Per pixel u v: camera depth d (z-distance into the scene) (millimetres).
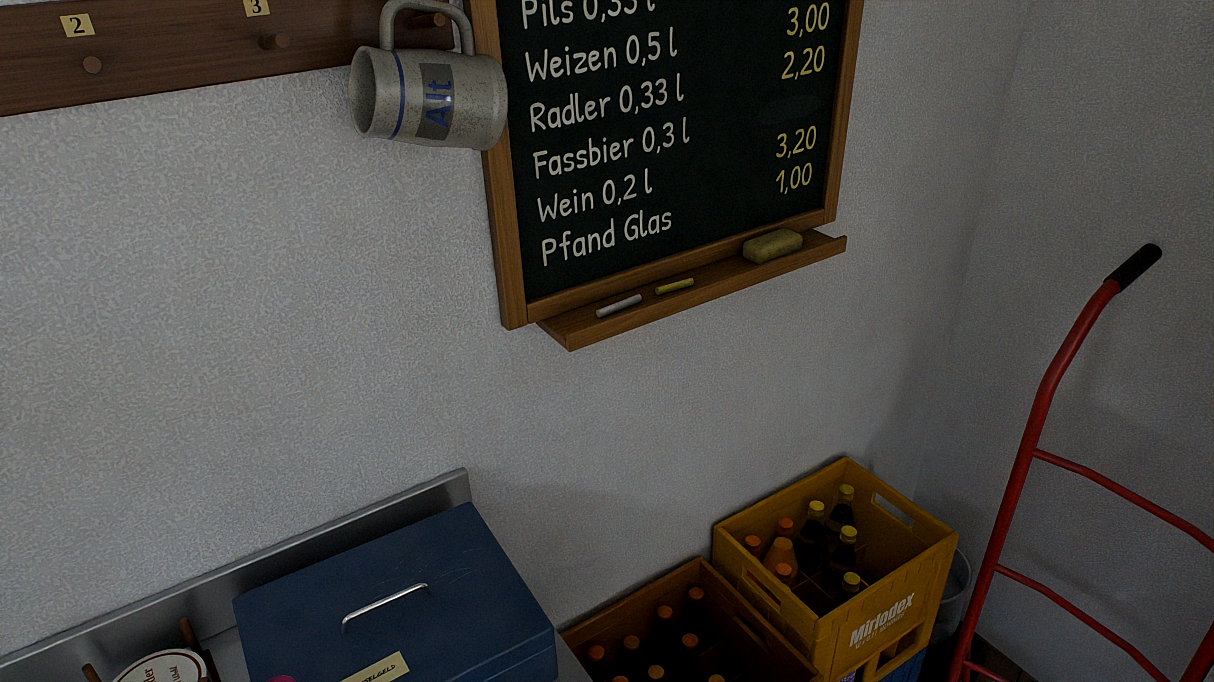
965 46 1301
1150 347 1354
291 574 930
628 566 1411
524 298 996
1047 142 1394
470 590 901
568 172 962
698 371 1284
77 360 761
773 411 1452
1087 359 1457
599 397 1182
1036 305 1509
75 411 780
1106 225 1353
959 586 1810
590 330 988
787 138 1145
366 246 874
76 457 800
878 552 1627
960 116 1377
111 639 892
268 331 854
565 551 1295
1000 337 1598
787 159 1164
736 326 1288
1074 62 1314
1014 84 1411
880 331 1536
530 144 916
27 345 732
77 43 640
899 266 1475
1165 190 1259
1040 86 1374
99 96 663
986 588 1504
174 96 711
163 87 686
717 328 1263
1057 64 1338
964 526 1838
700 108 1032
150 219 743
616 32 915
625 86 953
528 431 1132
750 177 1137
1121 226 1333
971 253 1594
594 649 1352
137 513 861
